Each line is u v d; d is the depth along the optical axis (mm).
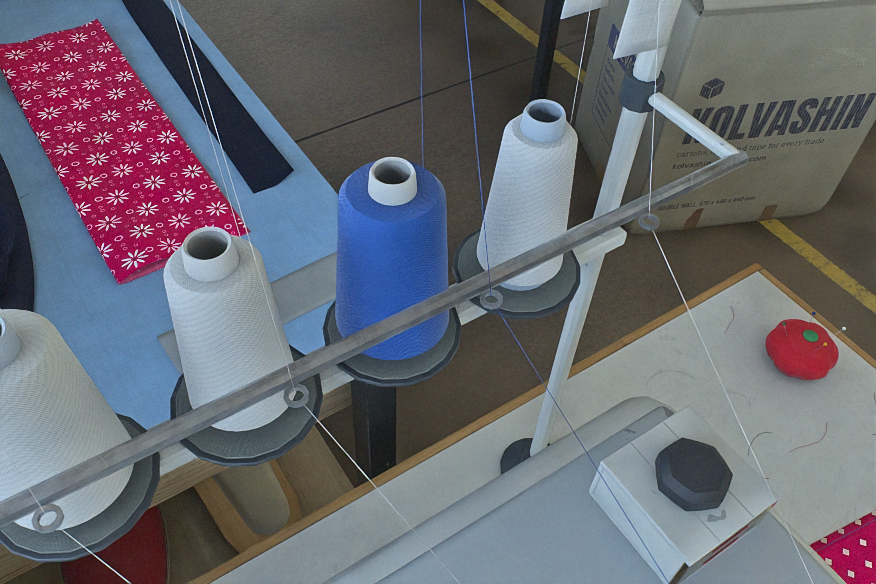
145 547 1102
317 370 297
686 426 388
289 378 291
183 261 324
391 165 367
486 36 2643
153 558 1098
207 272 320
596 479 385
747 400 824
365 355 431
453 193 2123
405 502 733
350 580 381
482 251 458
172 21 1005
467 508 408
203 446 390
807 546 397
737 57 1661
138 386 647
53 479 260
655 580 371
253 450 390
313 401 410
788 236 2069
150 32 986
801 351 820
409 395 1694
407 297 384
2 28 983
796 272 1984
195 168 821
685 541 349
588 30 2696
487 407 1682
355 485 1550
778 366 835
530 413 802
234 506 1109
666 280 1947
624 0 1886
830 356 824
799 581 374
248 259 333
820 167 1986
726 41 1623
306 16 2676
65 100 882
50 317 690
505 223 428
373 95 2398
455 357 1765
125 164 820
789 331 836
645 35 360
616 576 372
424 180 371
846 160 1985
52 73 918
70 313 694
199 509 1221
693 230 2069
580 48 2619
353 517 721
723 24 1590
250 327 340
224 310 325
